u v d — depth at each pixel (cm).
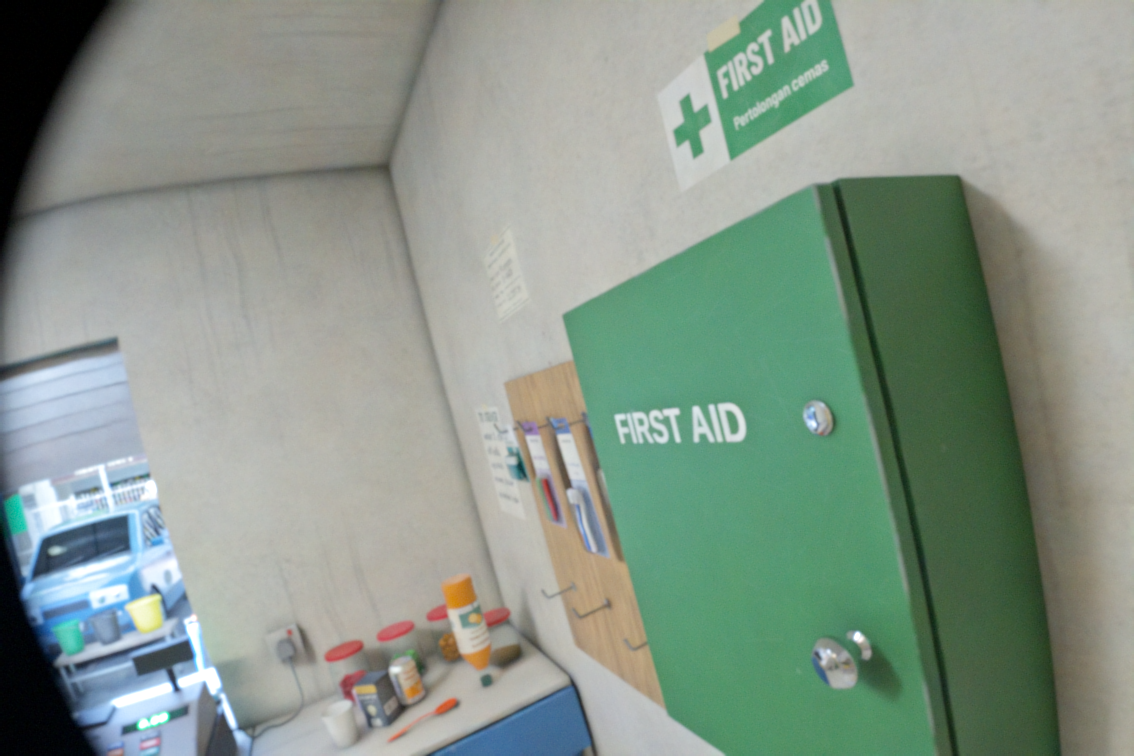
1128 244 30.8
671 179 64.2
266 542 153.2
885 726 35.2
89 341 133.8
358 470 168.0
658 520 53.6
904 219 34.2
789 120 48.8
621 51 66.0
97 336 135.0
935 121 38.6
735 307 37.9
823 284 31.5
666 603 56.3
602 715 130.9
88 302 134.1
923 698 32.1
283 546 155.4
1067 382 35.6
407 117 149.4
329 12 103.1
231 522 149.1
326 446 164.0
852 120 44.0
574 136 79.4
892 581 32.3
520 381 117.9
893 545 31.7
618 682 116.4
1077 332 34.4
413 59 127.8
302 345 162.9
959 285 36.7
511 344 120.8
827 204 30.9
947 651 32.9
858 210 32.0
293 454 159.2
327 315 167.1
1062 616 38.8
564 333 97.5
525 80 87.8
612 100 69.9
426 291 173.2
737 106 53.3
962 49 35.7
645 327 47.6
